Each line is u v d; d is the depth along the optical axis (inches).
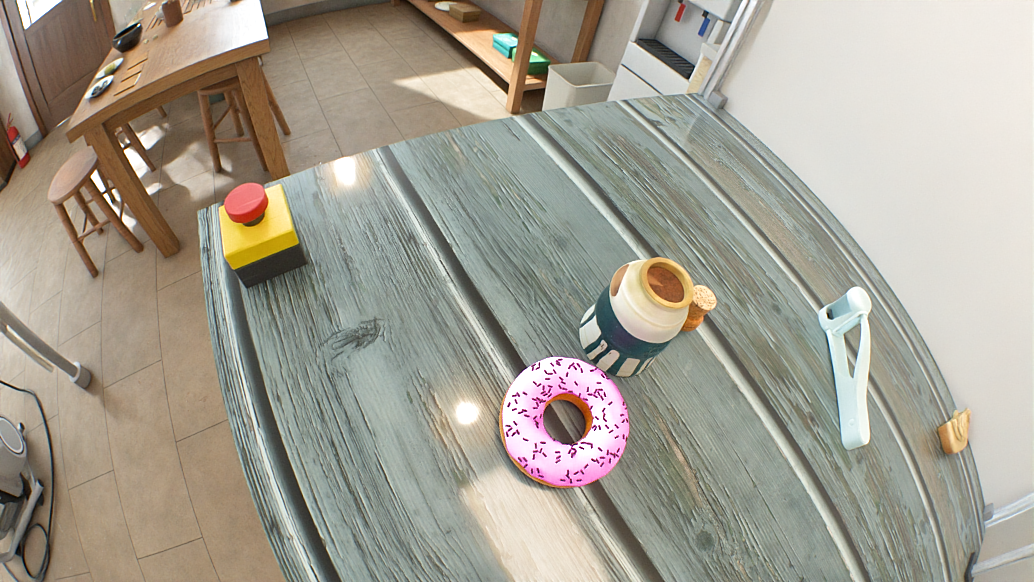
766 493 11.83
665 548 10.55
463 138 19.38
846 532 11.00
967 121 10.50
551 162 19.37
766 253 18.76
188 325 42.36
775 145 25.19
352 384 12.00
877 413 14.40
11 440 19.31
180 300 43.86
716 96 26.90
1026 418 8.21
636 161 20.78
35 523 19.11
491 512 10.62
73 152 55.35
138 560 25.56
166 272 45.52
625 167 20.26
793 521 11.27
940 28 9.12
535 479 10.66
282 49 82.89
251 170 58.15
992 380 12.18
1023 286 8.90
